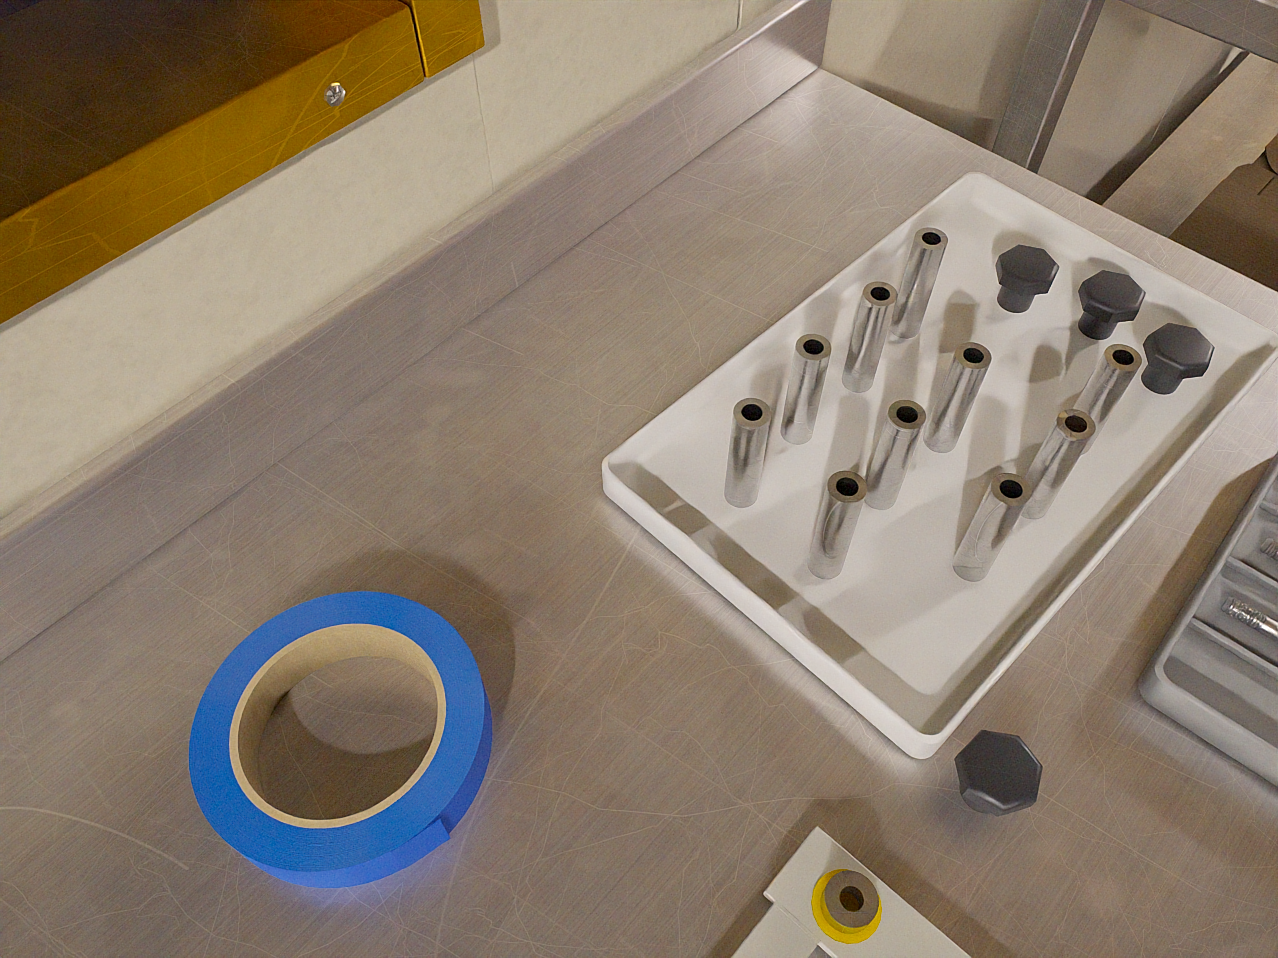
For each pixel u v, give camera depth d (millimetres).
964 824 393
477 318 546
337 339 473
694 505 473
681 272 567
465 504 478
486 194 521
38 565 416
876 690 420
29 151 352
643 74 564
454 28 428
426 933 370
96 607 447
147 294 402
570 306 552
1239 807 397
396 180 468
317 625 414
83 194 347
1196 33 1531
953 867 384
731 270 568
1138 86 1445
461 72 461
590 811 396
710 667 430
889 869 383
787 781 402
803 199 602
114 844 389
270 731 414
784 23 612
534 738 412
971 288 554
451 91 463
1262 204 1470
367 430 503
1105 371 445
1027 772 376
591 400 514
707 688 425
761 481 480
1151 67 1439
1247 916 374
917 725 412
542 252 557
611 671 429
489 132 497
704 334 540
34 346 378
